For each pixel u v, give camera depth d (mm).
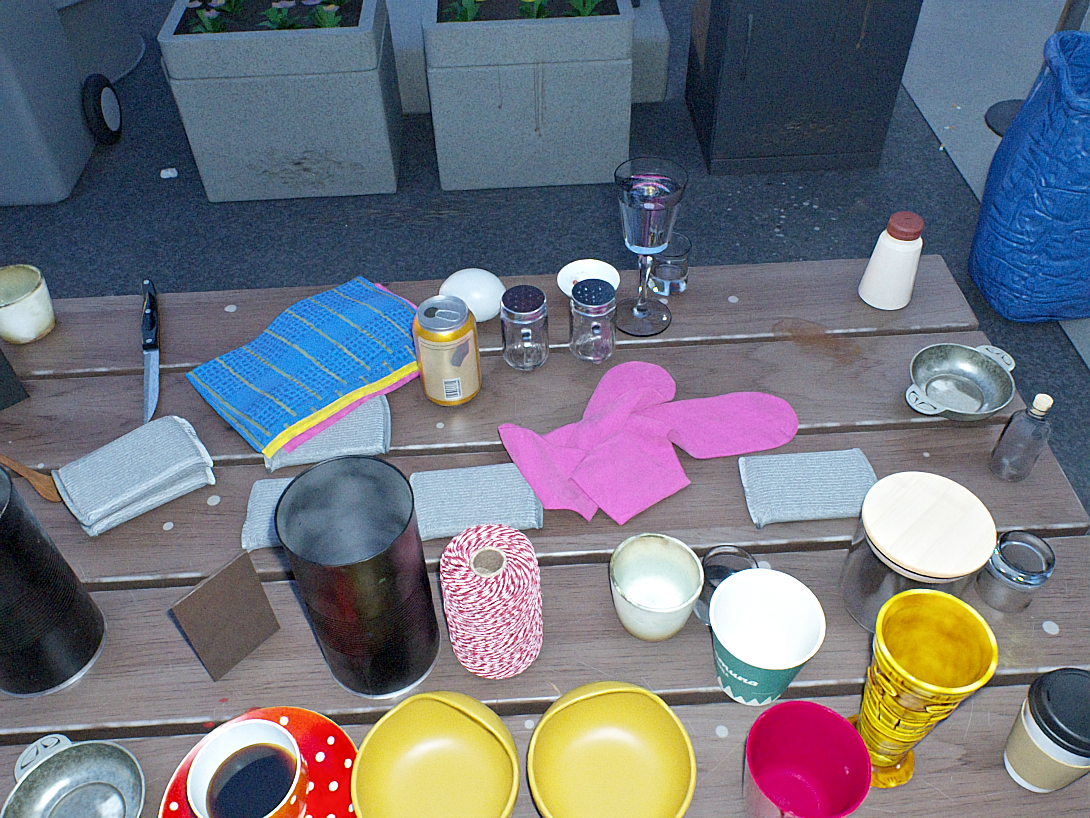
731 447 971
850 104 2478
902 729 662
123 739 771
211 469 969
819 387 1032
